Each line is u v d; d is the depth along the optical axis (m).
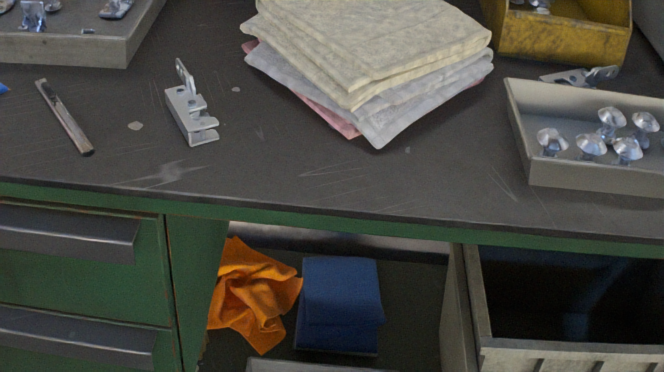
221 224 0.862
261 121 0.556
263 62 0.605
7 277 0.595
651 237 0.471
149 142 0.525
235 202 0.480
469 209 0.484
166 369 0.651
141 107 0.564
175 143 0.526
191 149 0.521
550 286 1.096
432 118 0.576
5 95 0.570
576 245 0.519
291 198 0.482
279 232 1.360
